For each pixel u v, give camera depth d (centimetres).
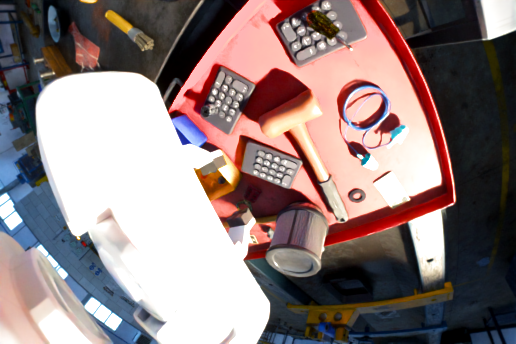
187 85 35.9
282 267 40.2
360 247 68.4
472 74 56.8
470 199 96.0
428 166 27.7
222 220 65.2
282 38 25.5
